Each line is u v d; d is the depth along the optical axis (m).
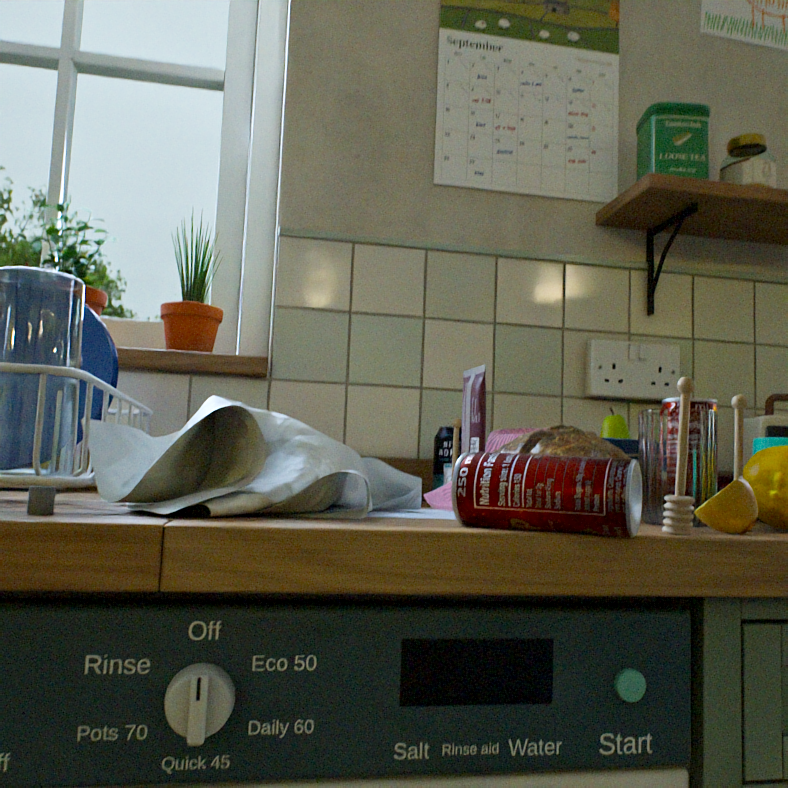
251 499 0.549
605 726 0.527
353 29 1.180
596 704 0.527
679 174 1.123
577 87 1.239
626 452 0.878
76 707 0.464
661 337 1.226
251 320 1.305
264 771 0.482
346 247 1.138
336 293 1.128
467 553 0.493
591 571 0.508
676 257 1.249
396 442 1.125
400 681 0.503
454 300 1.162
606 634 0.534
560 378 1.184
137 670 0.473
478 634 0.516
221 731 0.479
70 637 0.467
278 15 1.364
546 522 0.515
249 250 1.315
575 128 1.232
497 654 0.516
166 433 1.063
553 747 0.518
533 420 1.168
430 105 1.193
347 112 1.165
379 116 1.175
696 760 0.552
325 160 1.151
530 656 0.520
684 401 0.545
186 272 1.187
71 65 1.302
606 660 0.532
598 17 1.259
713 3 1.306
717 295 1.250
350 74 1.172
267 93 1.347
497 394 1.161
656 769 0.539
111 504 0.673
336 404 1.112
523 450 0.748
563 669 0.525
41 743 0.459
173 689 0.458
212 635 0.483
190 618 0.482
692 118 1.132
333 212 1.147
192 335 1.150
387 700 0.500
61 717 0.462
